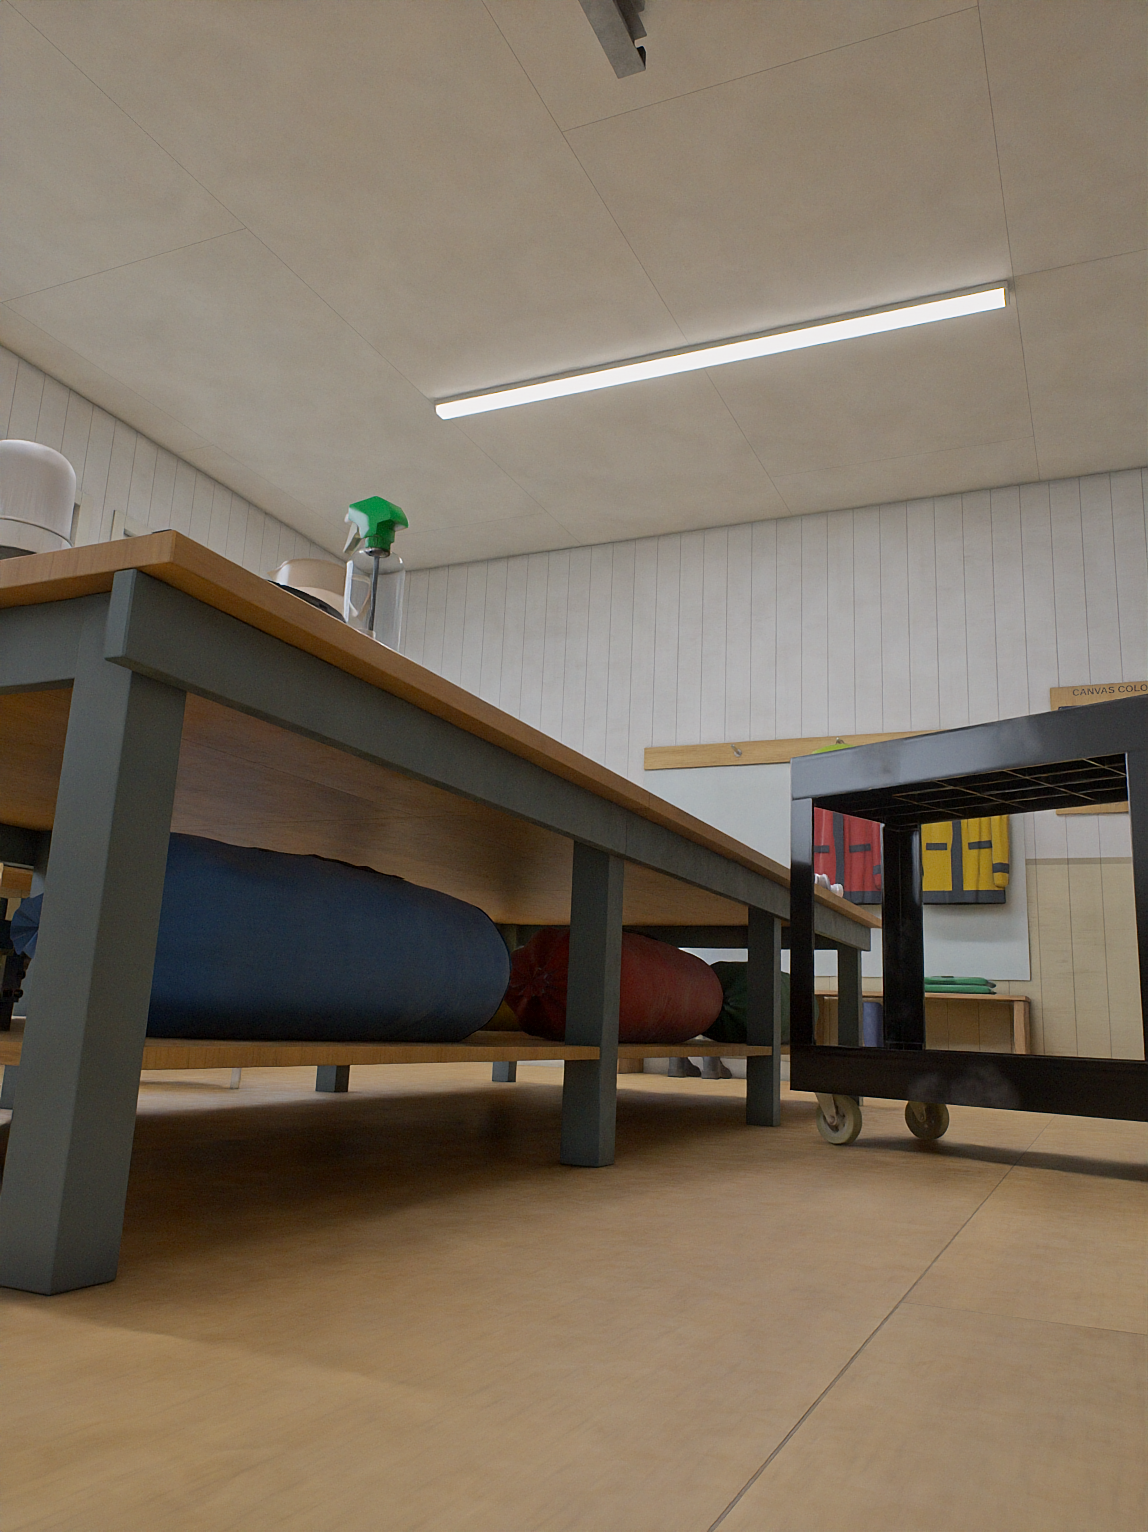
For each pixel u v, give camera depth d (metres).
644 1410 0.697
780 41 3.201
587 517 6.266
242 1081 3.687
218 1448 0.607
